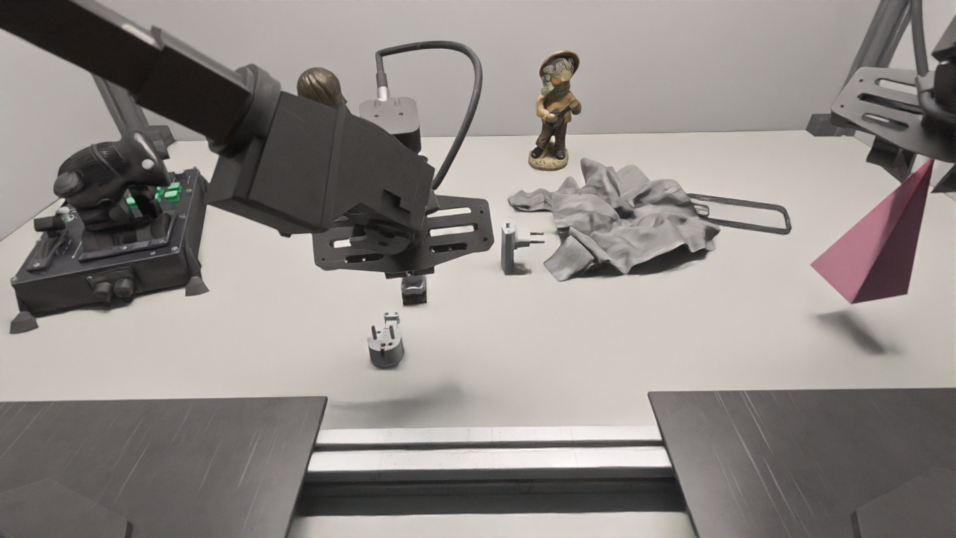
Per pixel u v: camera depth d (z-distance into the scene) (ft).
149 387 1.649
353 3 2.836
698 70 3.080
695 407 1.370
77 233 2.097
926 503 1.119
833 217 2.435
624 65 3.058
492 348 1.766
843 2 2.850
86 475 1.237
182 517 1.149
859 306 1.913
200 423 1.354
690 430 1.312
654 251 2.061
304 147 0.765
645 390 1.606
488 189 2.726
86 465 1.259
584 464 1.259
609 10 2.867
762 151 3.066
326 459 1.282
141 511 1.162
